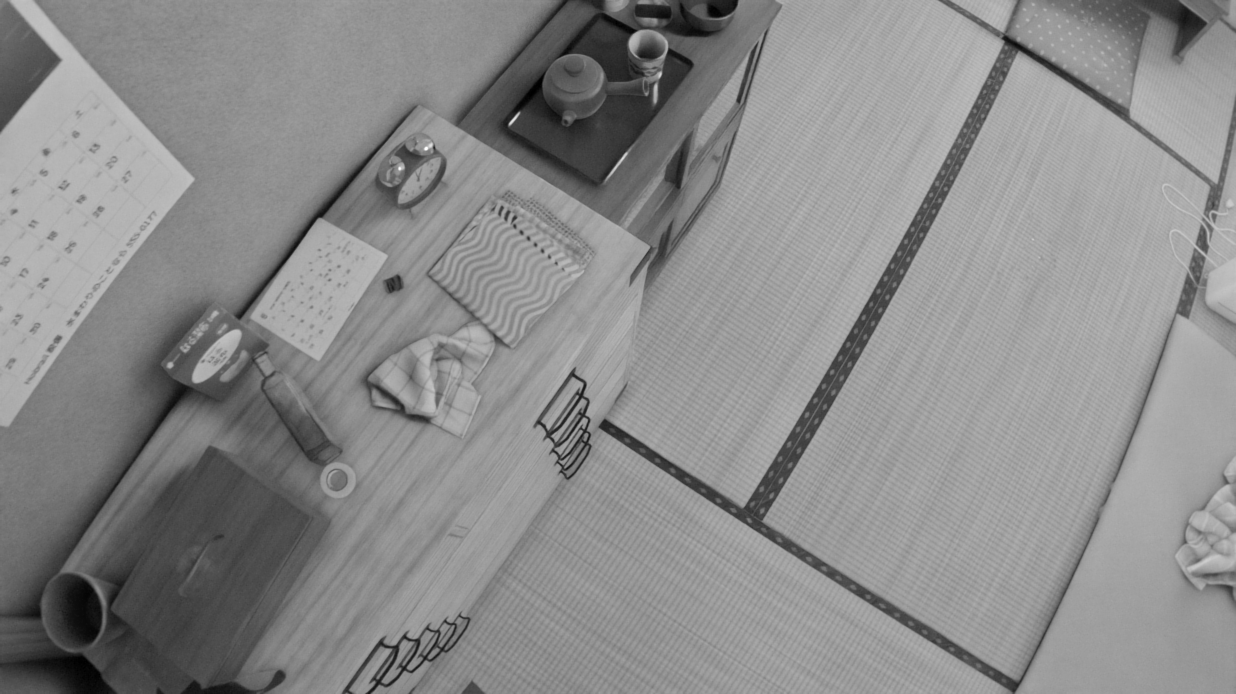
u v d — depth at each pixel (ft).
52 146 2.101
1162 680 5.528
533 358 3.527
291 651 3.113
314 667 3.095
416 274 3.645
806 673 5.854
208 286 3.266
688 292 6.829
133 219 2.615
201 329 3.048
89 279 2.558
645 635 5.952
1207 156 7.396
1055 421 6.486
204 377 3.203
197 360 3.083
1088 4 7.735
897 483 6.326
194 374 3.123
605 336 4.030
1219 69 7.800
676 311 6.775
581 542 6.174
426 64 3.838
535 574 6.092
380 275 3.642
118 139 2.345
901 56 7.643
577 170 4.256
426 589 3.649
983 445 6.423
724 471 6.357
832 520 6.234
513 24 4.388
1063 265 6.952
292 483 3.339
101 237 2.509
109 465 3.240
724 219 7.045
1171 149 7.400
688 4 4.635
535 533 6.193
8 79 1.822
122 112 2.297
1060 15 7.654
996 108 7.478
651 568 6.115
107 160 2.349
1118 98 7.425
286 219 3.534
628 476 6.340
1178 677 5.527
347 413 3.440
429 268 3.655
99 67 2.115
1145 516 5.987
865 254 6.956
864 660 5.880
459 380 3.456
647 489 6.309
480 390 3.480
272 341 3.538
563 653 5.903
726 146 6.260
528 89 4.490
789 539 6.200
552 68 4.272
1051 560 6.105
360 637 3.141
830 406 6.526
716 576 6.097
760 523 6.226
